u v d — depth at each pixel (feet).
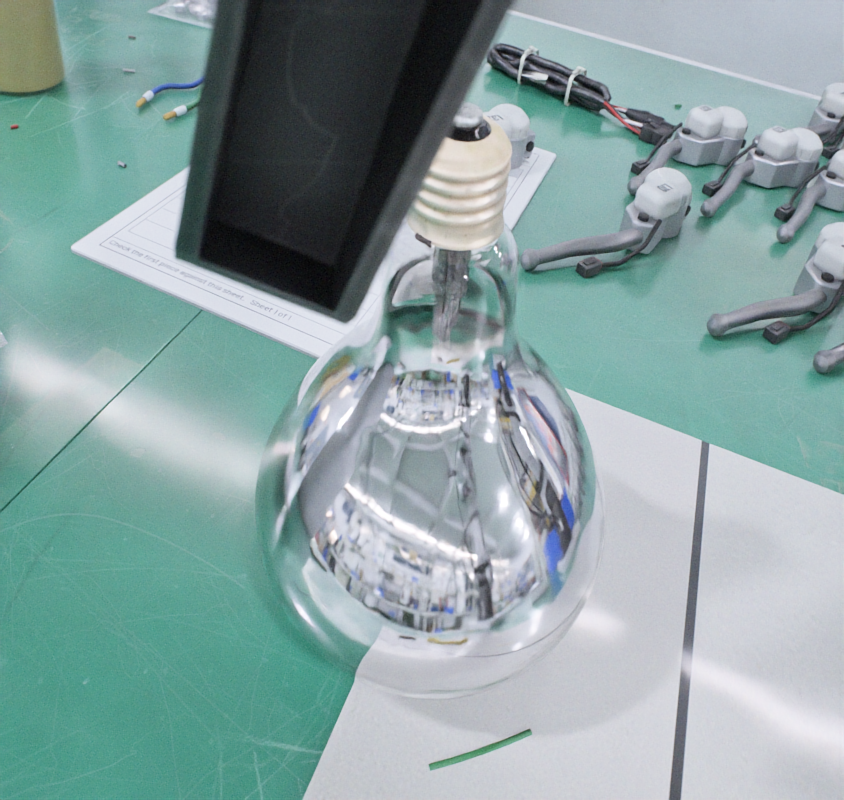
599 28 8.683
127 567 0.919
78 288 1.288
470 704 0.847
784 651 0.953
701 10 8.211
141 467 1.031
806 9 7.852
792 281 1.634
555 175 1.847
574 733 0.839
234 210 0.333
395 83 0.305
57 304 1.251
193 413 1.116
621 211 1.759
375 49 0.297
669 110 2.267
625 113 2.139
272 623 0.892
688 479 1.149
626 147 2.027
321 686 0.845
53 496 0.978
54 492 0.983
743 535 1.083
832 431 1.288
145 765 0.761
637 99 2.296
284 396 1.168
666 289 1.541
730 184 1.837
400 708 0.833
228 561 0.944
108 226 1.421
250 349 1.236
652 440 1.201
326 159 0.321
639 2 8.396
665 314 1.475
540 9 8.817
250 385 1.175
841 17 7.775
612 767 0.818
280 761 0.782
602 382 1.298
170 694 0.816
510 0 0.206
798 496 1.155
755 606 0.996
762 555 1.061
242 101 0.306
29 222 1.407
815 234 1.810
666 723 0.862
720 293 1.559
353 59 0.298
